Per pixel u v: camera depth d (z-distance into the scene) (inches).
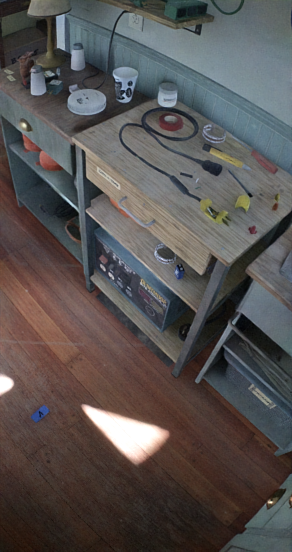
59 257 73.95
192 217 37.75
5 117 57.59
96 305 69.07
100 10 50.71
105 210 52.60
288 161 44.24
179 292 46.56
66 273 72.13
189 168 41.71
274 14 33.63
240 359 49.02
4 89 51.89
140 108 47.41
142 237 50.61
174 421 58.91
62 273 72.04
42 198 77.32
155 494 52.18
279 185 41.79
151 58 49.85
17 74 54.30
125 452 55.46
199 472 54.59
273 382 47.26
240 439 57.98
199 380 61.37
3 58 97.19
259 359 48.74
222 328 63.76
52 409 58.00
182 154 42.28
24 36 101.72
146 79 53.39
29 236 76.04
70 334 65.48
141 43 49.67
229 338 50.41
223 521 50.28
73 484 51.80
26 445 54.24
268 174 42.62
